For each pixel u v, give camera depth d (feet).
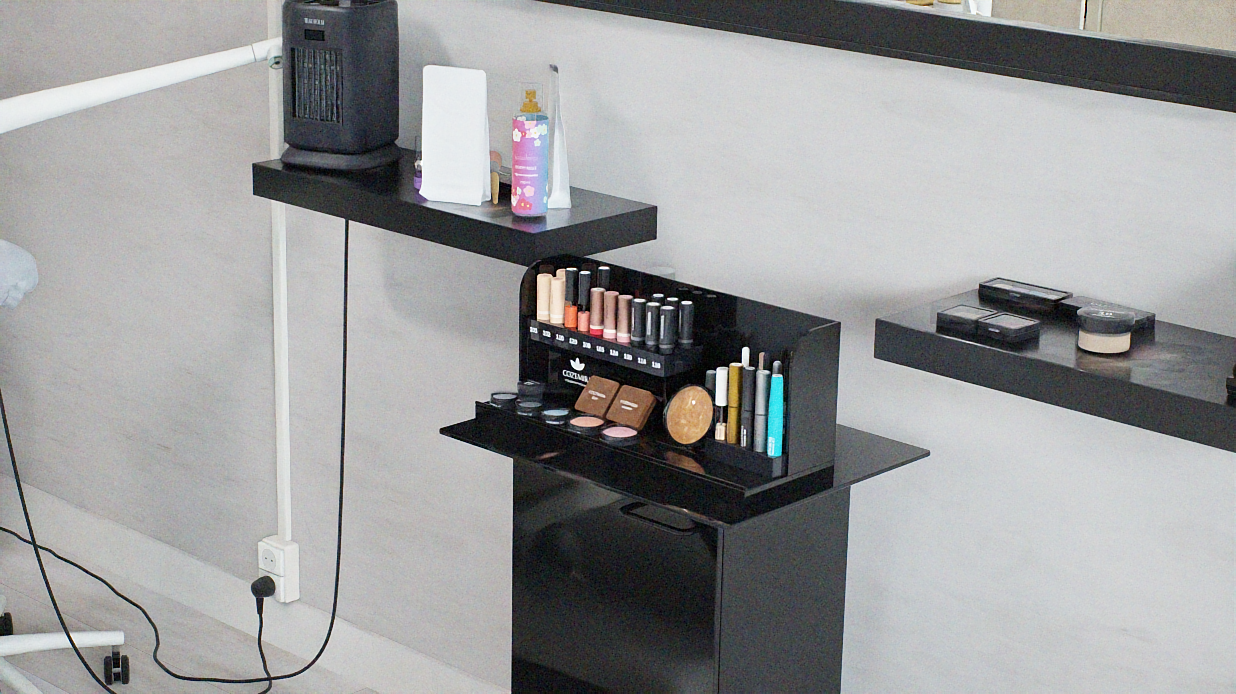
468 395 12.591
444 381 12.701
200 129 13.740
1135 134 9.559
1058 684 10.328
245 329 13.805
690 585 9.937
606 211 11.266
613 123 11.505
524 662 10.741
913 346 9.476
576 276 10.532
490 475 12.591
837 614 10.495
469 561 12.838
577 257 10.785
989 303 9.829
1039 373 9.089
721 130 11.046
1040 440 10.152
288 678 13.693
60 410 15.298
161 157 14.048
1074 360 9.071
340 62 11.783
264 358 13.734
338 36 11.760
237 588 14.272
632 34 11.312
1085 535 10.086
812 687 10.471
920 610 10.774
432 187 11.413
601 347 10.413
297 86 11.931
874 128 10.442
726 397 9.901
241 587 14.242
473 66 12.095
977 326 9.406
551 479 10.393
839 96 10.540
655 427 10.304
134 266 14.442
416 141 12.495
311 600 13.861
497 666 12.843
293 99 11.967
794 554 10.176
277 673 13.756
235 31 13.352
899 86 10.308
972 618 10.581
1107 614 10.085
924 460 10.598
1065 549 10.170
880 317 9.595
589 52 11.525
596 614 10.359
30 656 13.917
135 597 14.790
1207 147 9.351
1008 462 10.288
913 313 9.661
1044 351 9.179
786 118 10.769
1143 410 8.805
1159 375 8.906
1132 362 9.061
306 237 13.266
